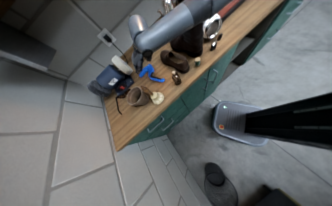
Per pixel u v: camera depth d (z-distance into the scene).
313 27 0.990
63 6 0.383
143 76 0.587
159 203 0.451
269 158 0.780
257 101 0.964
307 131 0.318
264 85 0.990
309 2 1.103
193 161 1.008
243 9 0.449
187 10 0.200
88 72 0.619
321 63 0.857
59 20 0.401
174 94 0.434
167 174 0.662
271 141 0.812
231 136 0.764
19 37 0.330
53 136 0.323
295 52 0.979
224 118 0.834
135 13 0.552
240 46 0.794
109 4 0.460
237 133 0.754
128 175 0.434
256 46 0.816
